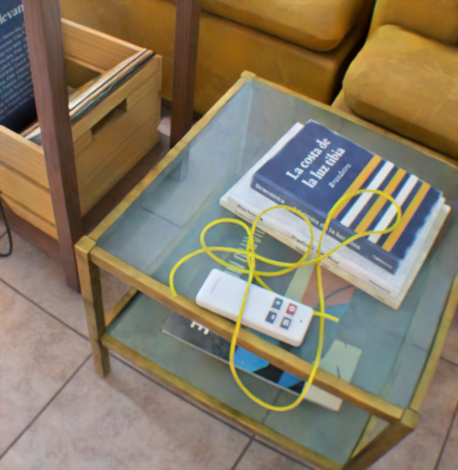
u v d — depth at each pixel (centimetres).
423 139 91.3
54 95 78.1
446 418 91.6
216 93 135.3
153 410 94.8
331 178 75.0
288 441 75.5
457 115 85.7
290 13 109.8
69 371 99.9
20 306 109.7
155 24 133.4
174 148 86.1
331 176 75.3
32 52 74.2
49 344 103.8
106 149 111.5
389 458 86.7
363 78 93.0
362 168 76.6
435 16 97.5
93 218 114.4
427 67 90.7
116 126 111.2
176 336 88.0
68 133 85.2
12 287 112.9
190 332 88.6
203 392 81.6
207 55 130.0
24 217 112.8
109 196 118.9
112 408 94.8
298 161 77.3
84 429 91.5
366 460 64.0
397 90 90.4
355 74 95.1
